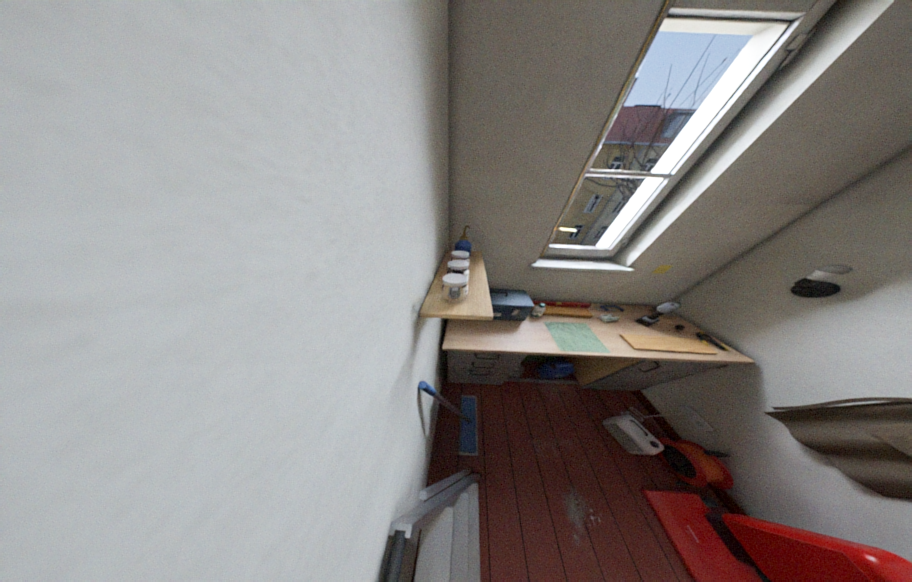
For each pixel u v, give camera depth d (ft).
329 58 0.372
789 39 1.679
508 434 3.831
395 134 0.704
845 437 2.110
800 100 1.757
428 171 1.272
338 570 0.576
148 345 0.185
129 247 0.170
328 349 0.443
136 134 0.168
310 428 0.409
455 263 1.676
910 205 1.960
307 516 0.423
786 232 2.708
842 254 2.291
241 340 0.264
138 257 0.175
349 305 0.511
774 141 1.991
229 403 0.256
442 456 3.466
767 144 2.012
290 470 0.366
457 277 1.396
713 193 2.406
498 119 1.933
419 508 1.372
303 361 0.374
